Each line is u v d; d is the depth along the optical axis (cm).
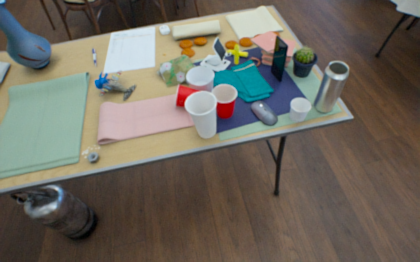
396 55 213.4
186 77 87.8
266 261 126.1
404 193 142.0
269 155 162.4
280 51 85.4
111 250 133.4
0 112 93.5
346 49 221.8
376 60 211.0
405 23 239.6
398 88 190.5
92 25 272.3
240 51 106.0
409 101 182.2
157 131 83.0
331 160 157.6
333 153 160.5
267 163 159.1
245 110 86.5
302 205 142.0
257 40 98.4
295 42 107.9
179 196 149.5
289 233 133.5
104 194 153.1
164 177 157.6
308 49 89.1
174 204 146.8
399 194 141.8
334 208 139.7
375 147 161.1
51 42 258.0
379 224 132.8
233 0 284.9
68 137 83.7
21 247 137.5
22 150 81.7
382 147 160.7
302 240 130.9
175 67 95.8
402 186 144.5
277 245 130.3
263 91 89.3
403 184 145.2
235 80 94.3
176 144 80.1
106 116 85.2
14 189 73.9
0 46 256.9
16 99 95.7
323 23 247.8
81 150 80.9
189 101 73.6
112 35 119.6
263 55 99.7
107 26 268.6
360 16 252.3
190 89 84.5
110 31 262.2
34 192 102.3
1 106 95.4
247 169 157.4
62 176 75.5
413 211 136.1
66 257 132.4
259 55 103.7
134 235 137.6
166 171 160.0
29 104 94.4
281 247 129.6
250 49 106.4
